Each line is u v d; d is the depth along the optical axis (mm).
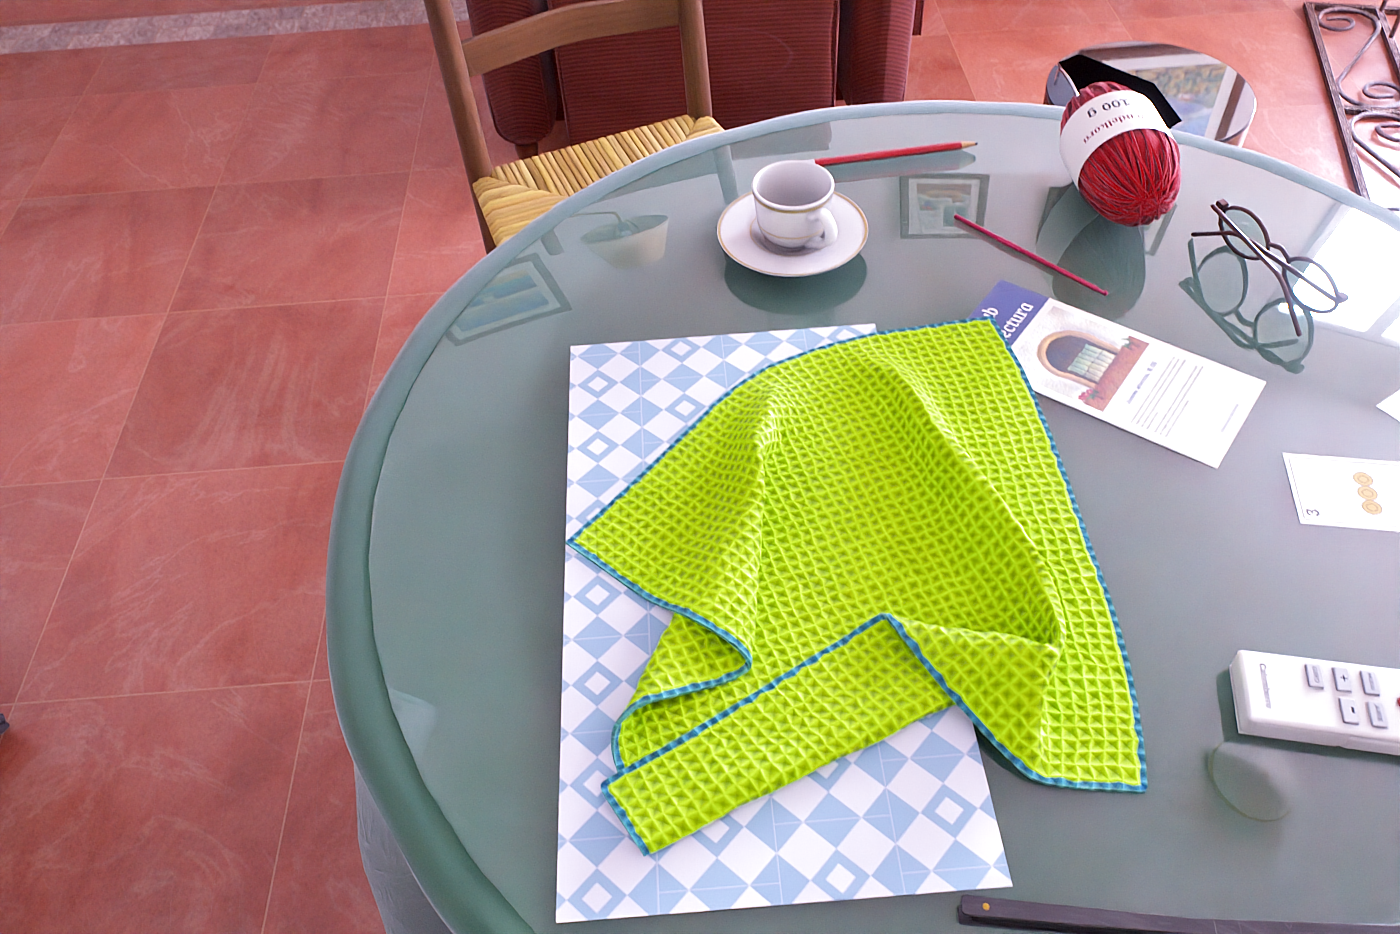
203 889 1327
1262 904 572
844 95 2180
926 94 2418
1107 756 620
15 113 2526
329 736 1454
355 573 731
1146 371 819
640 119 2092
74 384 1921
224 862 1348
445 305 906
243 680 1516
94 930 1300
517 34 1447
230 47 2687
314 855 1349
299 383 1899
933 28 2606
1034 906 555
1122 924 547
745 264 895
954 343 843
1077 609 684
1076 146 925
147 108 2516
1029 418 791
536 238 960
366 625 703
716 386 828
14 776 1435
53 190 2315
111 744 1460
